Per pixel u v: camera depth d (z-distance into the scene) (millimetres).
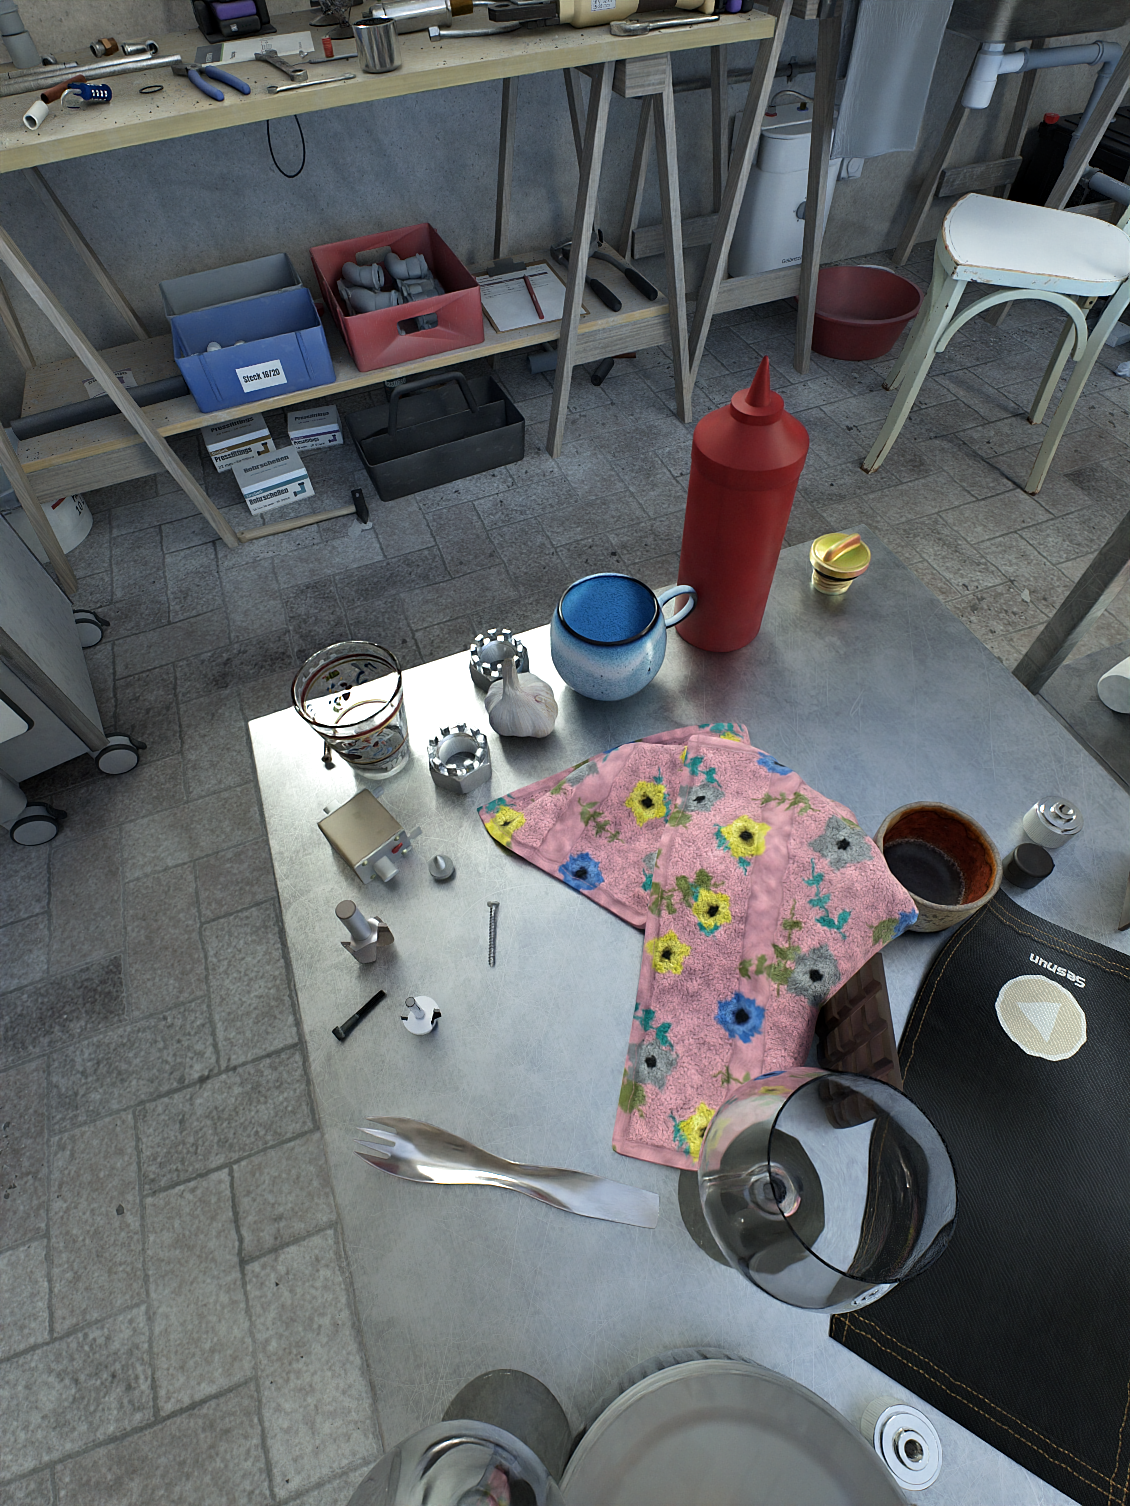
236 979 1110
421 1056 455
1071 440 1787
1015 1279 371
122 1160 973
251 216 1740
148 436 1433
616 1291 381
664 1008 455
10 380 1814
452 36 1216
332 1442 798
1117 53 1795
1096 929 475
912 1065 433
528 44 1163
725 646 621
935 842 496
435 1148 423
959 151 2251
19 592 1200
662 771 529
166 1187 952
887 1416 330
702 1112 420
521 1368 365
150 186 1624
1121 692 827
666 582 1559
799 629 639
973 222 1465
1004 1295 367
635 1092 433
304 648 1499
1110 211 1997
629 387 2006
